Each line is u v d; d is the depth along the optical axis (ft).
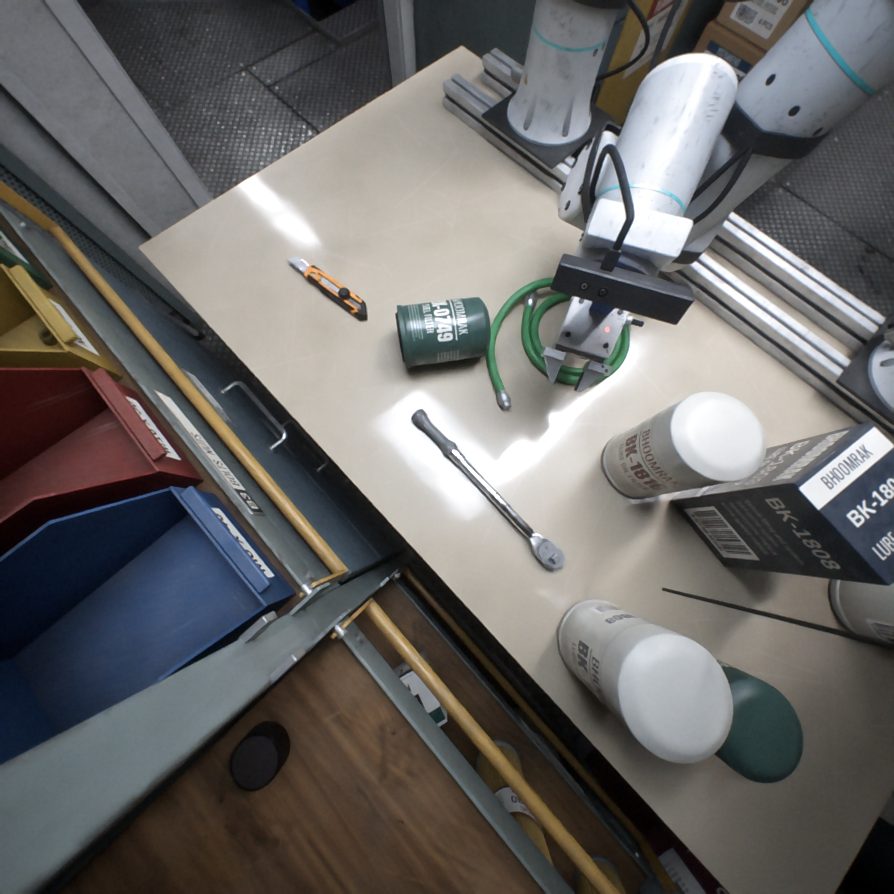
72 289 1.442
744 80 1.164
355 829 0.994
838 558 1.102
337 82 5.837
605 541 1.633
